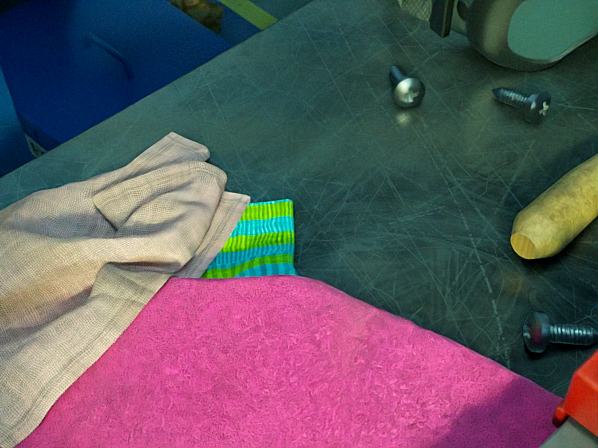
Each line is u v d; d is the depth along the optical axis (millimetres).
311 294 441
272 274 479
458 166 549
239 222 518
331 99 590
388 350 452
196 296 456
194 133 572
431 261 502
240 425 418
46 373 442
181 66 1363
